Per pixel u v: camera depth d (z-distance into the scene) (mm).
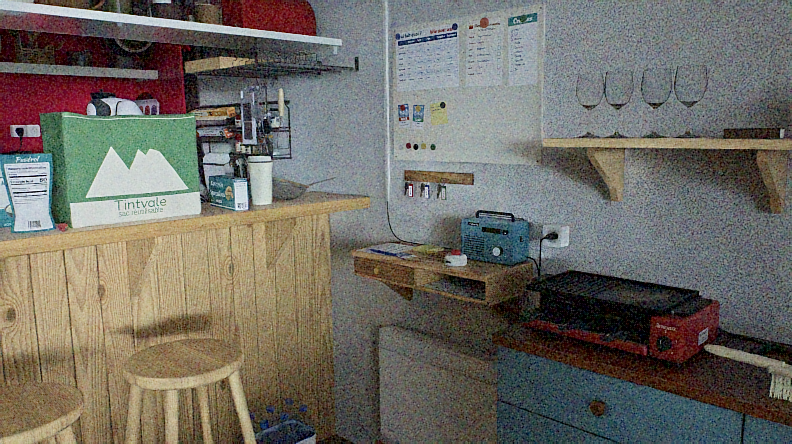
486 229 1995
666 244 1710
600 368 1430
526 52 1933
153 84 3694
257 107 2616
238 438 2490
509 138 2013
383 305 2541
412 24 2255
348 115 2553
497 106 2031
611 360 1437
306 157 2780
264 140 2593
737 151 1559
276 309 2566
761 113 1513
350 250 2645
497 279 1882
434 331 2359
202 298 2317
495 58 2014
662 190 1700
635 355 1466
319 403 2777
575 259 1909
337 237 2695
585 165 1850
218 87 3225
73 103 3640
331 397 2825
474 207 2157
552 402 1545
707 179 1617
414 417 2357
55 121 1791
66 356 1994
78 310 2007
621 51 1734
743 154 1551
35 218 1728
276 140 2924
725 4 1539
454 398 2203
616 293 1560
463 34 2092
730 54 1545
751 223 1557
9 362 1879
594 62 1793
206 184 3233
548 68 1897
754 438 1227
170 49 3499
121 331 2112
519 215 2032
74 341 2007
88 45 3667
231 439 2467
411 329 2444
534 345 1549
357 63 2475
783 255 1516
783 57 1467
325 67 2366
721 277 1621
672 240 1698
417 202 2341
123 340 2120
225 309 2391
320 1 2591
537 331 1644
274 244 2445
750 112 1529
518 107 1976
